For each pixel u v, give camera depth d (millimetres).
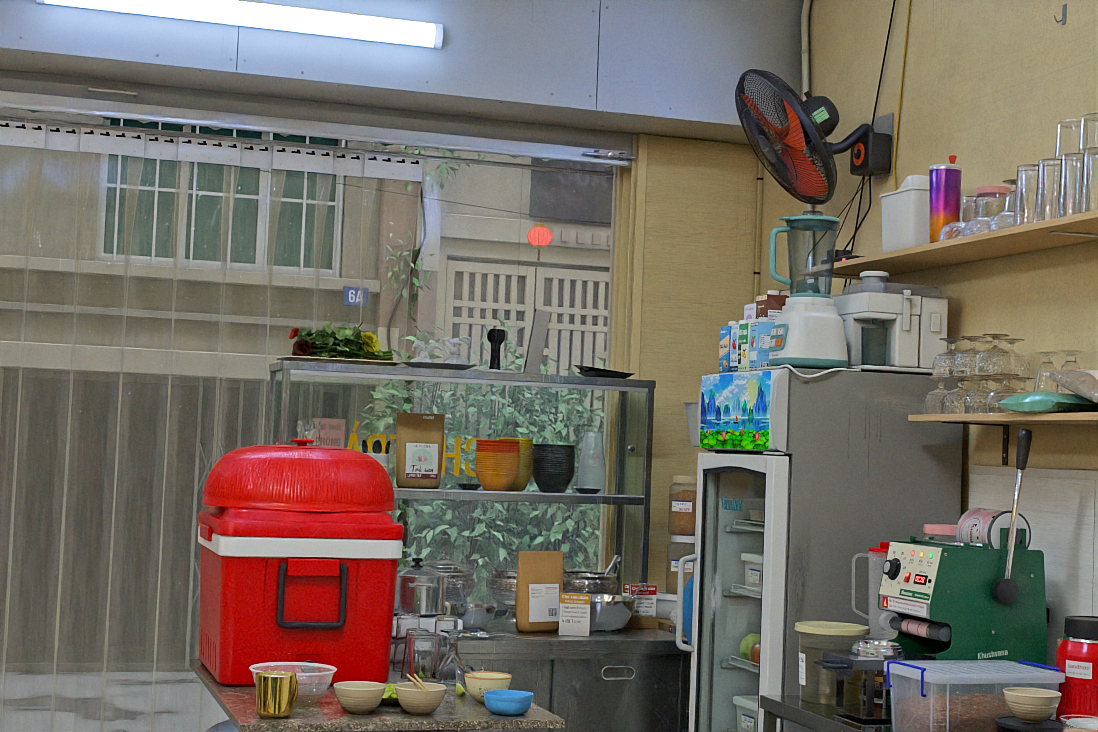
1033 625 3851
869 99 5088
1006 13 4396
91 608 10336
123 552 10408
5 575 10188
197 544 10550
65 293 9205
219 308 9462
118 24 4865
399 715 3661
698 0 5439
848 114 5214
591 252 10148
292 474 4071
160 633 10459
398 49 5122
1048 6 4216
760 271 5771
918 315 4453
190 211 9515
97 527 10366
